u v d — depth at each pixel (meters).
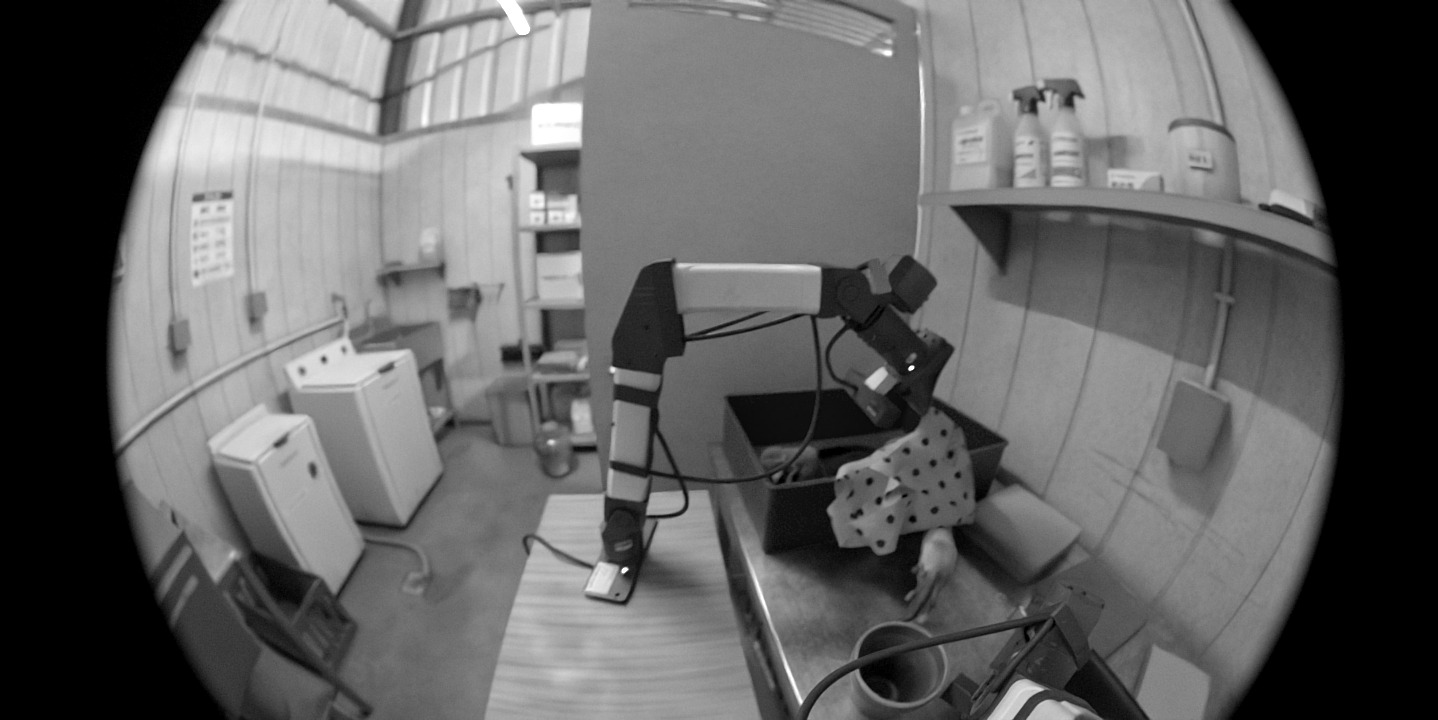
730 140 0.862
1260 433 0.155
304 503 0.853
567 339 2.465
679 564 0.560
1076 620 0.162
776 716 0.730
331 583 0.873
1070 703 0.088
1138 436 0.428
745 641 0.974
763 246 0.969
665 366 1.008
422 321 2.259
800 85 0.850
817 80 0.853
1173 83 0.208
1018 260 0.714
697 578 0.534
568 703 0.314
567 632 0.415
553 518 0.639
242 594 0.433
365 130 1.623
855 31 0.825
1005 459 0.771
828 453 0.861
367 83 1.435
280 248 1.024
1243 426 0.196
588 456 2.307
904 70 0.887
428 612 1.035
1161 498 0.356
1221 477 0.229
